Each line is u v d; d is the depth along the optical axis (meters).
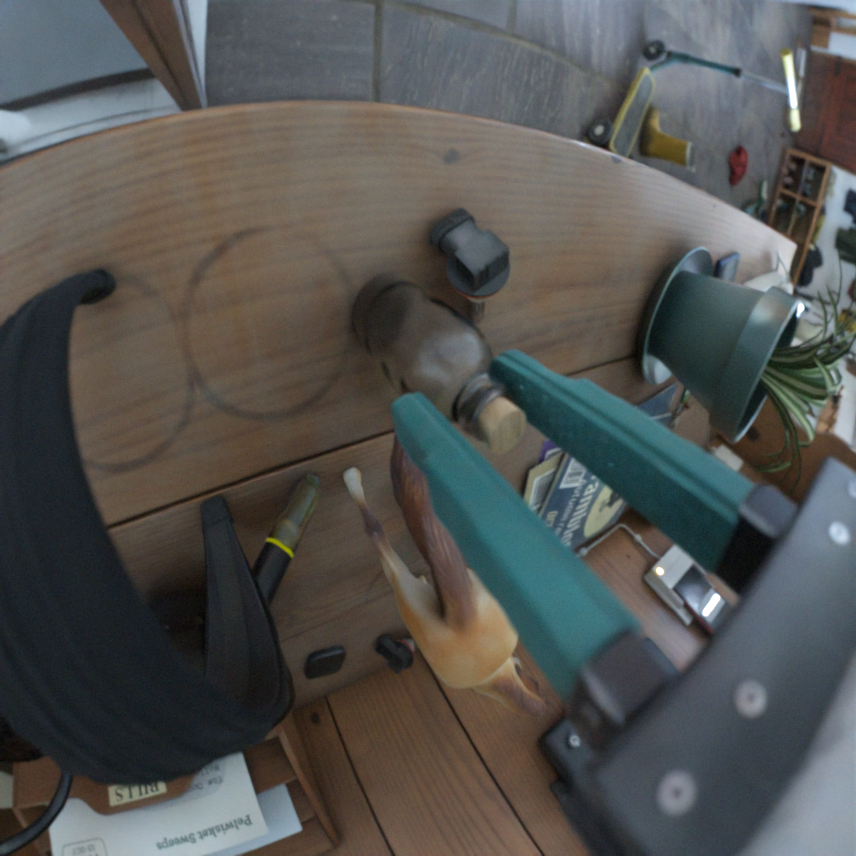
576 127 1.108
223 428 0.166
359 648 0.353
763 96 1.575
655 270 0.299
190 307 0.131
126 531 0.157
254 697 0.103
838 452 0.558
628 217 0.244
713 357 0.271
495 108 0.940
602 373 0.334
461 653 0.161
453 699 0.387
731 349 0.254
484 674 0.171
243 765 0.239
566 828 0.282
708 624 0.441
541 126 1.046
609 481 0.100
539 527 0.076
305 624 0.283
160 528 0.169
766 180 2.131
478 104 0.909
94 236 0.094
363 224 0.155
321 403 0.192
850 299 2.125
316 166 0.131
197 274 0.126
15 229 0.072
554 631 0.058
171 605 0.161
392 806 0.295
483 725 0.366
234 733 0.067
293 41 0.600
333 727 0.348
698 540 0.075
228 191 0.117
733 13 1.084
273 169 0.122
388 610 0.342
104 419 0.128
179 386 0.144
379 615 0.338
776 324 0.221
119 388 0.127
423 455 0.105
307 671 0.311
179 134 0.096
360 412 0.209
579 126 1.111
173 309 0.127
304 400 0.185
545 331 0.259
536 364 0.127
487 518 0.079
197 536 0.186
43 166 0.070
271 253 0.140
